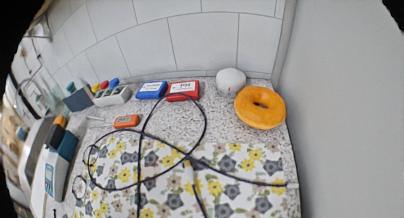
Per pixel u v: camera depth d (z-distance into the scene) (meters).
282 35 0.229
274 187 0.183
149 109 0.285
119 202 0.170
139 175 0.197
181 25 0.229
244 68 0.316
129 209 0.165
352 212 0.074
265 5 0.176
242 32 0.238
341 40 0.087
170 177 0.198
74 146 0.225
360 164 0.081
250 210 0.167
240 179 0.190
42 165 0.180
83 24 0.156
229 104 0.282
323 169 0.152
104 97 0.286
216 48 0.277
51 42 0.131
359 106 0.085
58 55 0.194
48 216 0.101
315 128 0.181
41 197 0.118
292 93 0.260
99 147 0.231
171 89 0.288
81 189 0.173
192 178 0.189
